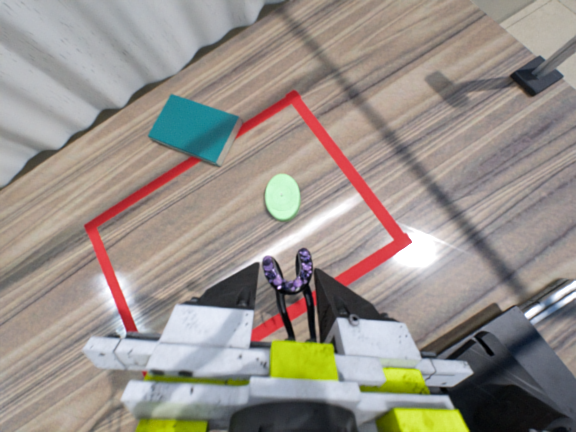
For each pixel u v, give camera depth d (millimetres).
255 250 407
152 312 411
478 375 299
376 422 97
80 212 472
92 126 560
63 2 341
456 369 117
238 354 97
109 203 466
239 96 474
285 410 78
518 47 415
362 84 442
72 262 452
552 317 330
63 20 357
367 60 451
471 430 289
